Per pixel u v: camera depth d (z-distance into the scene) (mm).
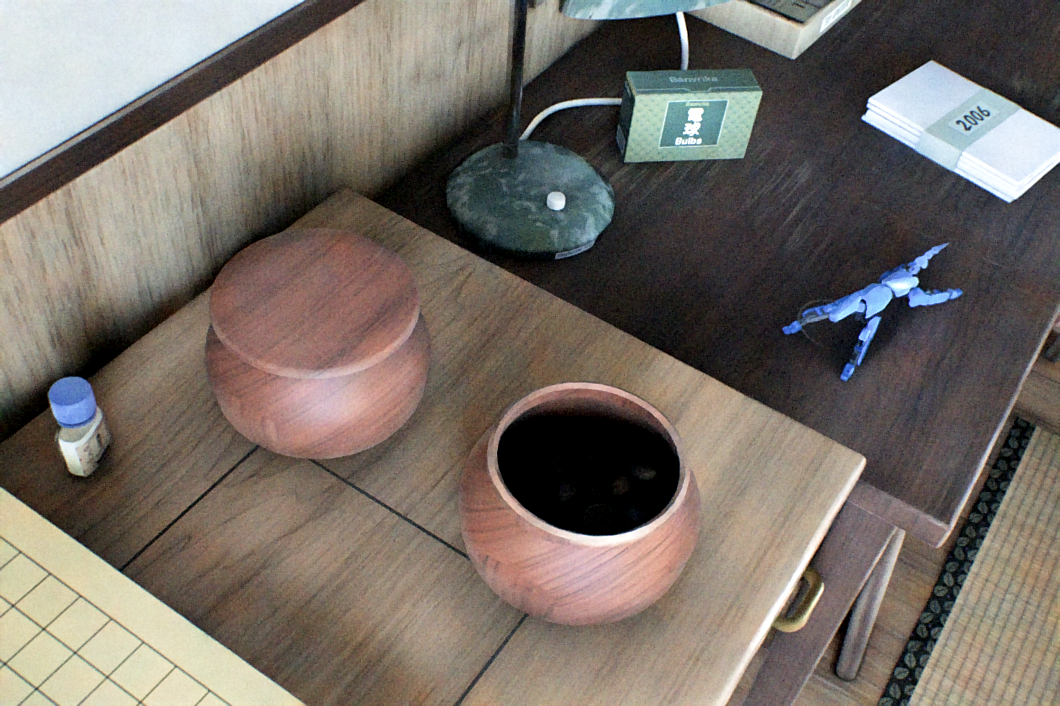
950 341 871
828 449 709
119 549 618
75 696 529
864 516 811
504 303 771
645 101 941
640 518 600
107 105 635
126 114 645
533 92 1046
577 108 1035
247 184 774
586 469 624
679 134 973
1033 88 1125
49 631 550
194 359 714
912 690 1440
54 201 632
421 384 657
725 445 704
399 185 940
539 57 1063
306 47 758
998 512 1645
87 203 654
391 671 584
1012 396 838
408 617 605
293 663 582
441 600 614
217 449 668
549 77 1064
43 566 573
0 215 602
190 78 676
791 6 1169
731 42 1134
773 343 853
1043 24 1212
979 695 1445
